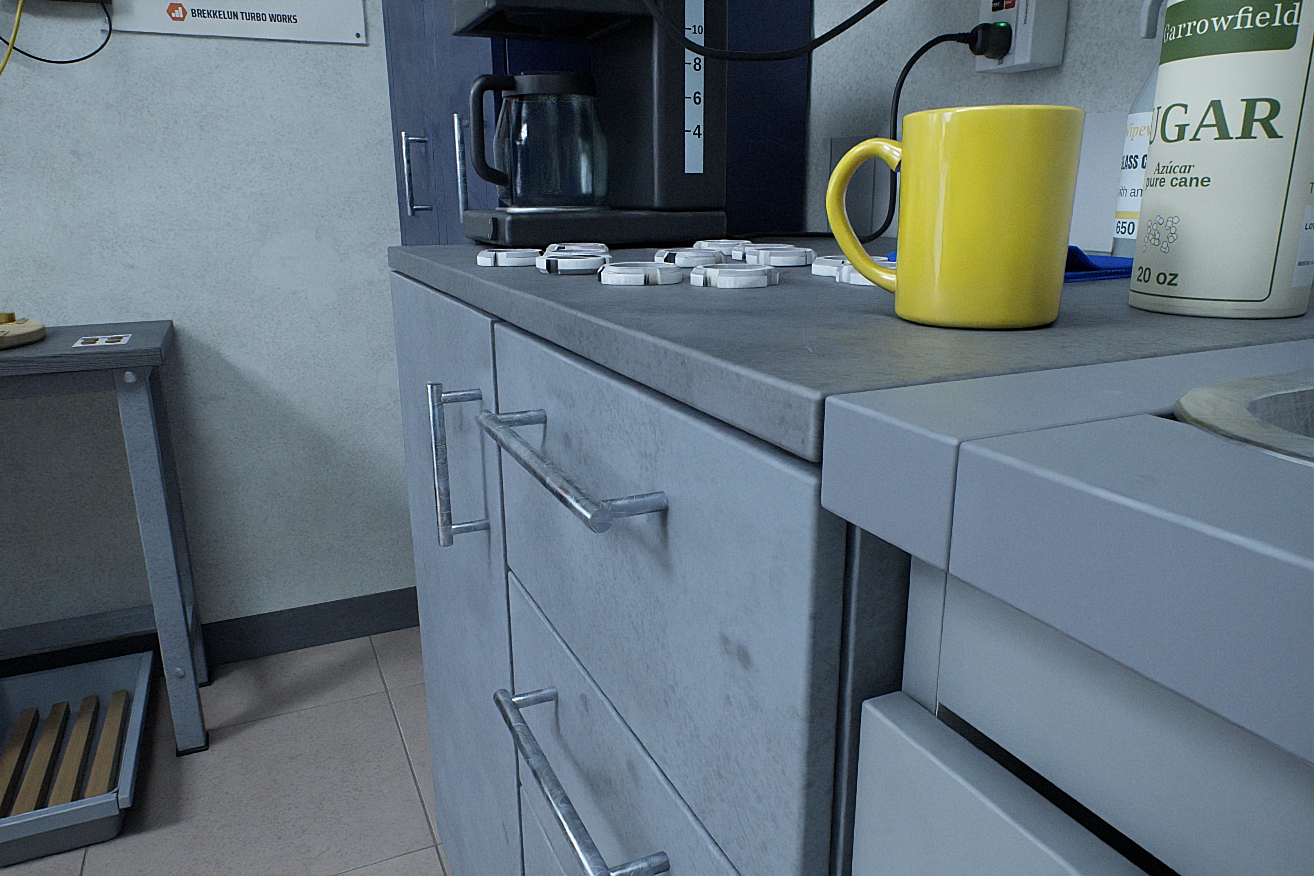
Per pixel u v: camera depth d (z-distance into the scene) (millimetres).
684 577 407
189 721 1620
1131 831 248
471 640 883
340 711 1763
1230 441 230
